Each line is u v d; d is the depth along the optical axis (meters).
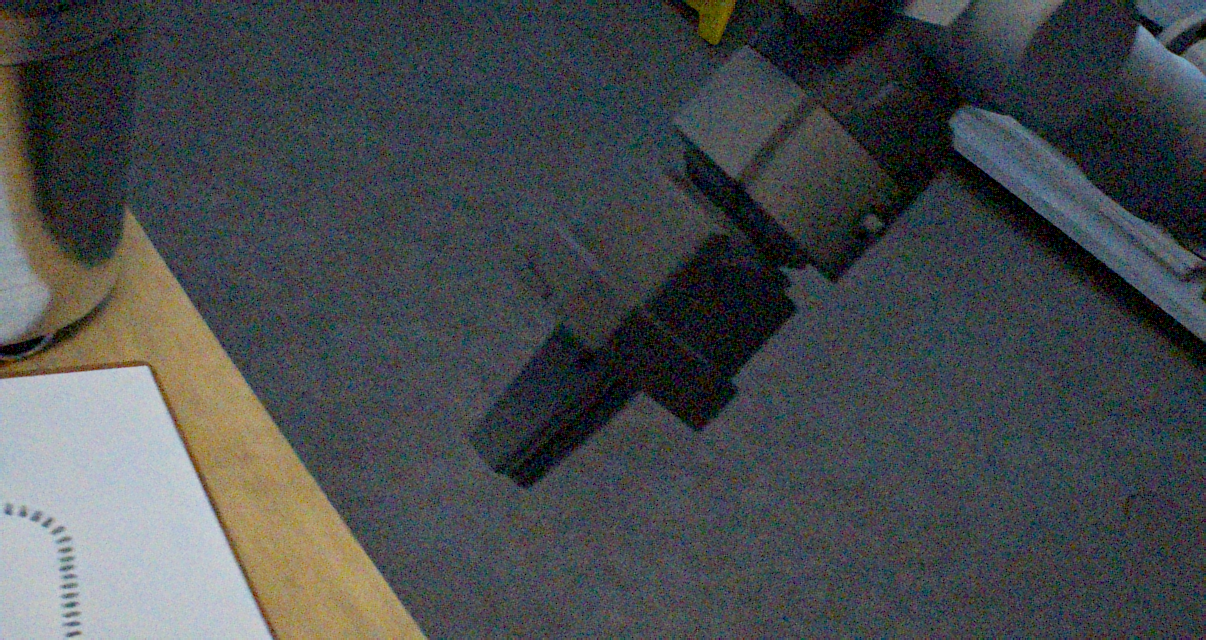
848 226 0.666
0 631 0.496
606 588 2.201
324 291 2.612
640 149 3.213
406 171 2.962
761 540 2.347
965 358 2.851
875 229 0.665
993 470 2.601
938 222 3.233
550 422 0.686
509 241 2.846
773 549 2.336
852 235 0.670
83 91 0.850
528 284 0.652
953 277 3.070
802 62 0.658
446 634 2.070
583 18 3.653
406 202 2.878
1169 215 0.823
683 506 2.372
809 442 2.560
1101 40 0.653
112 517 0.820
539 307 2.703
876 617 2.264
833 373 2.728
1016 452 2.654
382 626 0.807
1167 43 0.872
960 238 3.199
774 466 2.492
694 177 0.685
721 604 2.222
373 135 3.042
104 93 0.867
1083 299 3.110
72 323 0.945
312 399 2.389
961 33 0.653
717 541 2.325
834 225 0.662
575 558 2.236
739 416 2.577
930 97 0.668
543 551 2.233
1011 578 2.391
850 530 2.406
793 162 0.653
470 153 3.062
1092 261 3.242
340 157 2.954
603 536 2.284
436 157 3.025
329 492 2.237
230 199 2.769
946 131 0.670
